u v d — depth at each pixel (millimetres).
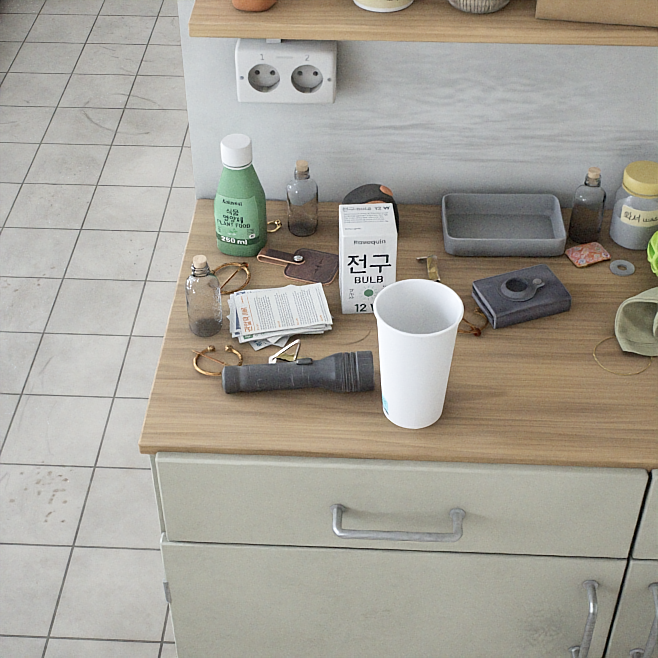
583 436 1225
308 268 1439
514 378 1293
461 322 1366
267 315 1352
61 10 3899
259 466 1215
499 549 1283
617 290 1410
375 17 1264
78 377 2537
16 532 2211
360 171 1529
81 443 2387
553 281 1387
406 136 1491
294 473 1219
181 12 1395
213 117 1487
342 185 1545
